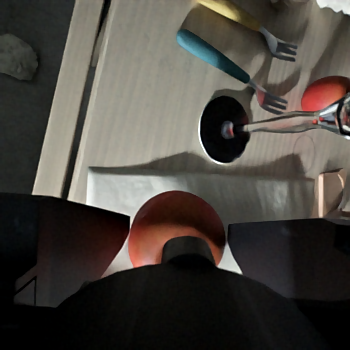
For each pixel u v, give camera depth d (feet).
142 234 0.388
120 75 0.592
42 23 2.464
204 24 0.715
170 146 0.687
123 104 0.602
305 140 1.062
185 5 0.675
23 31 2.383
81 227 0.257
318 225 0.206
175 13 0.660
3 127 2.360
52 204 0.206
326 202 1.181
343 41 1.170
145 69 0.626
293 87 0.981
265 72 0.881
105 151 0.587
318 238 0.205
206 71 0.734
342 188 1.259
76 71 0.613
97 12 0.628
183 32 0.652
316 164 1.129
